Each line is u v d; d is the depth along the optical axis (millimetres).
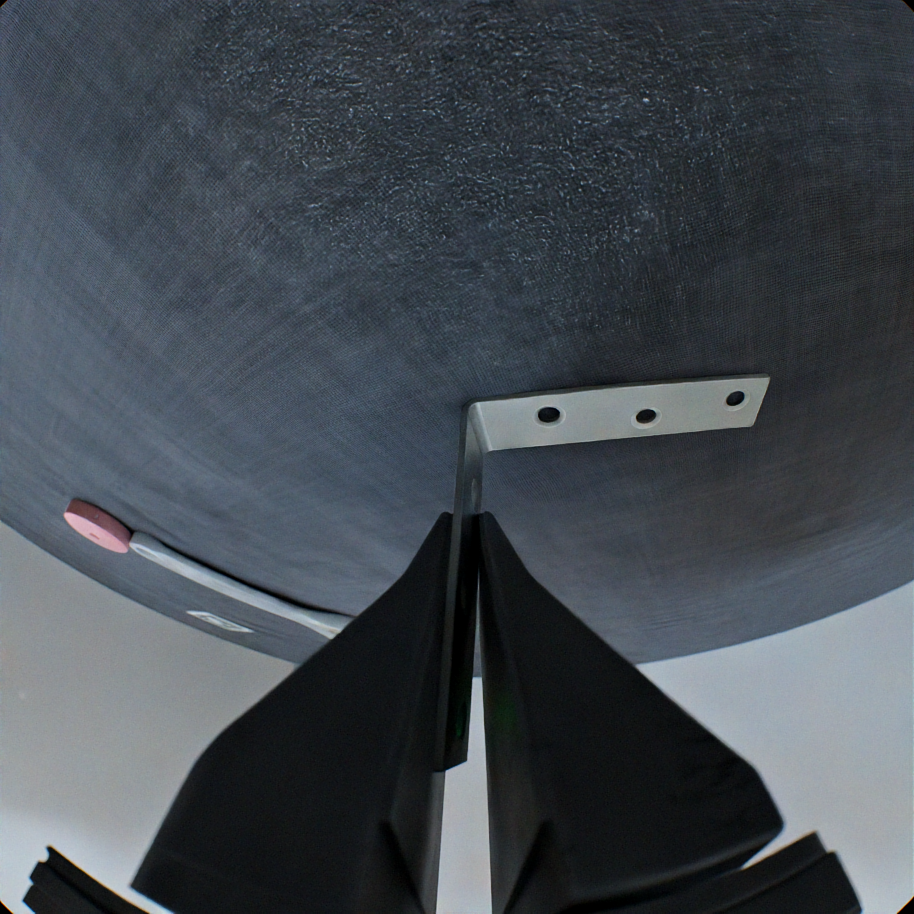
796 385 78
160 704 441
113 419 108
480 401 92
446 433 104
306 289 72
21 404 104
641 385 84
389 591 59
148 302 72
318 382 92
